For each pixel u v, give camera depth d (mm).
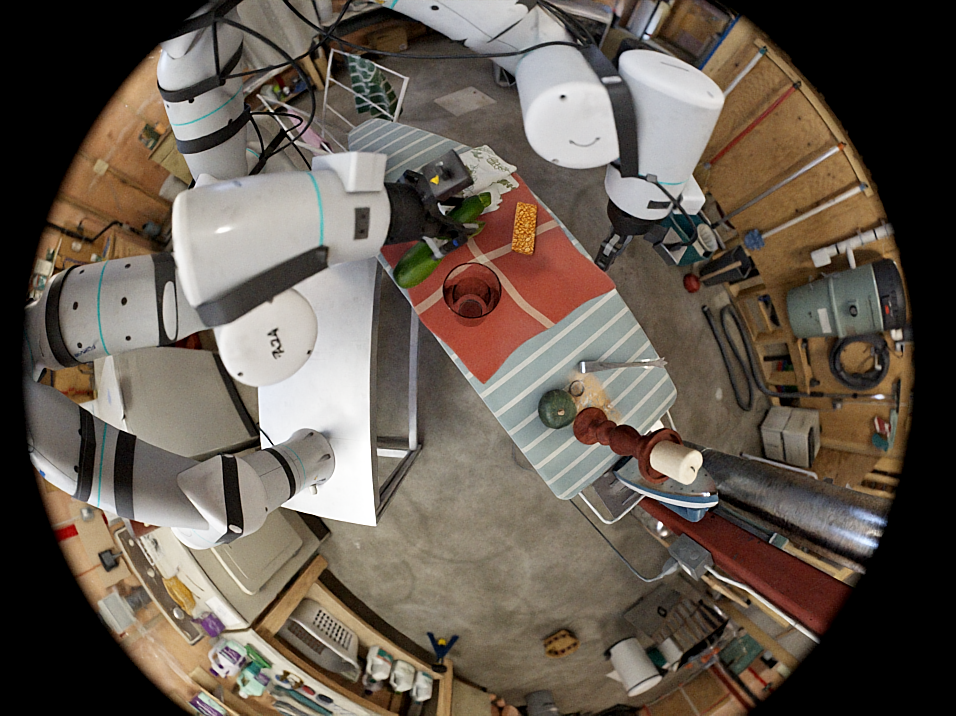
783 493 223
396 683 892
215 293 140
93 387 510
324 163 187
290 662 526
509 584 1344
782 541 648
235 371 178
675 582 1331
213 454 968
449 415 1374
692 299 1391
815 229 427
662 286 1393
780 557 148
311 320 224
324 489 617
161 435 655
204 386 1086
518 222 492
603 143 163
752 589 163
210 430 983
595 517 1356
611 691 1273
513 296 503
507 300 503
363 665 1092
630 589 1335
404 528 1357
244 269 146
